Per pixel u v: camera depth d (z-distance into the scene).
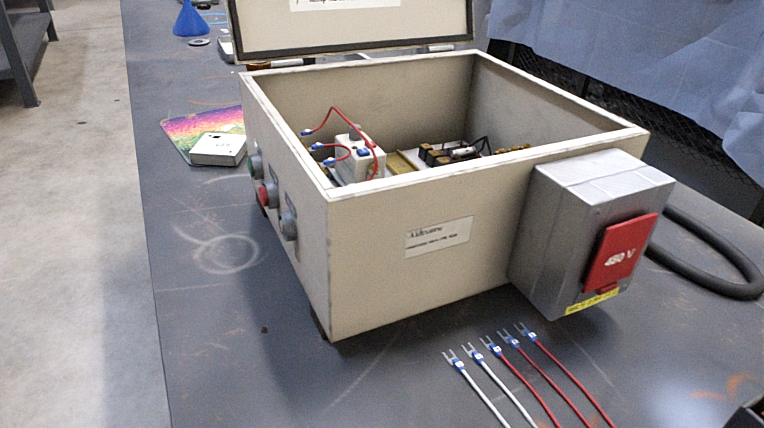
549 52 2.486
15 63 2.806
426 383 0.413
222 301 0.483
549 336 0.464
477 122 0.715
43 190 2.181
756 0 1.616
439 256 0.421
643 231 0.404
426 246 0.406
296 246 0.462
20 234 1.906
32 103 2.958
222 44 1.228
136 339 1.500
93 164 2.399
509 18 2.661
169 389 0.396
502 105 0.655
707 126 1.804
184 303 0.478
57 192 2.172
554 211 0.398
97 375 1.382
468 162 0.392
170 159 0.721
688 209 0.670
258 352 0.432
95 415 1.277
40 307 1.588
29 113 2.885
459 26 0.670
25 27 3.622
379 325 0.436
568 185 0.384
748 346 0.462
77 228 1.957
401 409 0.391
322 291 0.405
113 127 2.764
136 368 1.410
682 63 1.885
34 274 1.718
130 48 1.187
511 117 0.643
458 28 0.670
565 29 2.361
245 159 0.731
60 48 4.015
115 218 2.027
